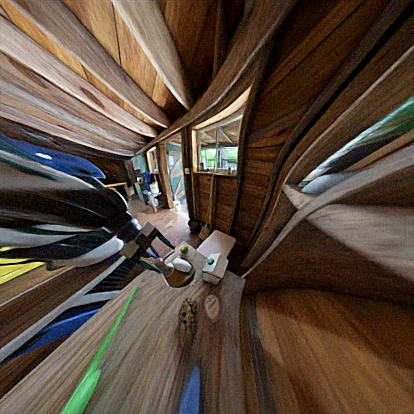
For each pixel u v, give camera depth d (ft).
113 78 2.690
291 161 1.846
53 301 1.209
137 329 0.951
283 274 0.977
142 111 3.084
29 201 0.343
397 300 0.639
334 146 1.067
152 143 5.619
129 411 0.786
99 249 1.366
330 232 0.453
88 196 0.407
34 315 1.159
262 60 1.823
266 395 1.241
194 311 0.963
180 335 0.889
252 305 1.609
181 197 10.375
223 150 12.205
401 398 0.644
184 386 0.788
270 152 2.367
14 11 2.784
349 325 0.734
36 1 2.269
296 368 0.958
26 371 2.372
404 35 1.365
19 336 1.081
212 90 2.261
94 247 1.316
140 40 1.952
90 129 5.253
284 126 2.056
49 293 1.283
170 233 5.955
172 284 0.734
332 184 0.693
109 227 0.456
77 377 0.899
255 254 2.742
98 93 3.485
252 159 2.869
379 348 0.670
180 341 0.862
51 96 3.954
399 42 1.374
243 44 1.849
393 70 0.934
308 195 0.708
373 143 0.842
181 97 2.532
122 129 4.884
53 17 2.332
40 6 2.282
